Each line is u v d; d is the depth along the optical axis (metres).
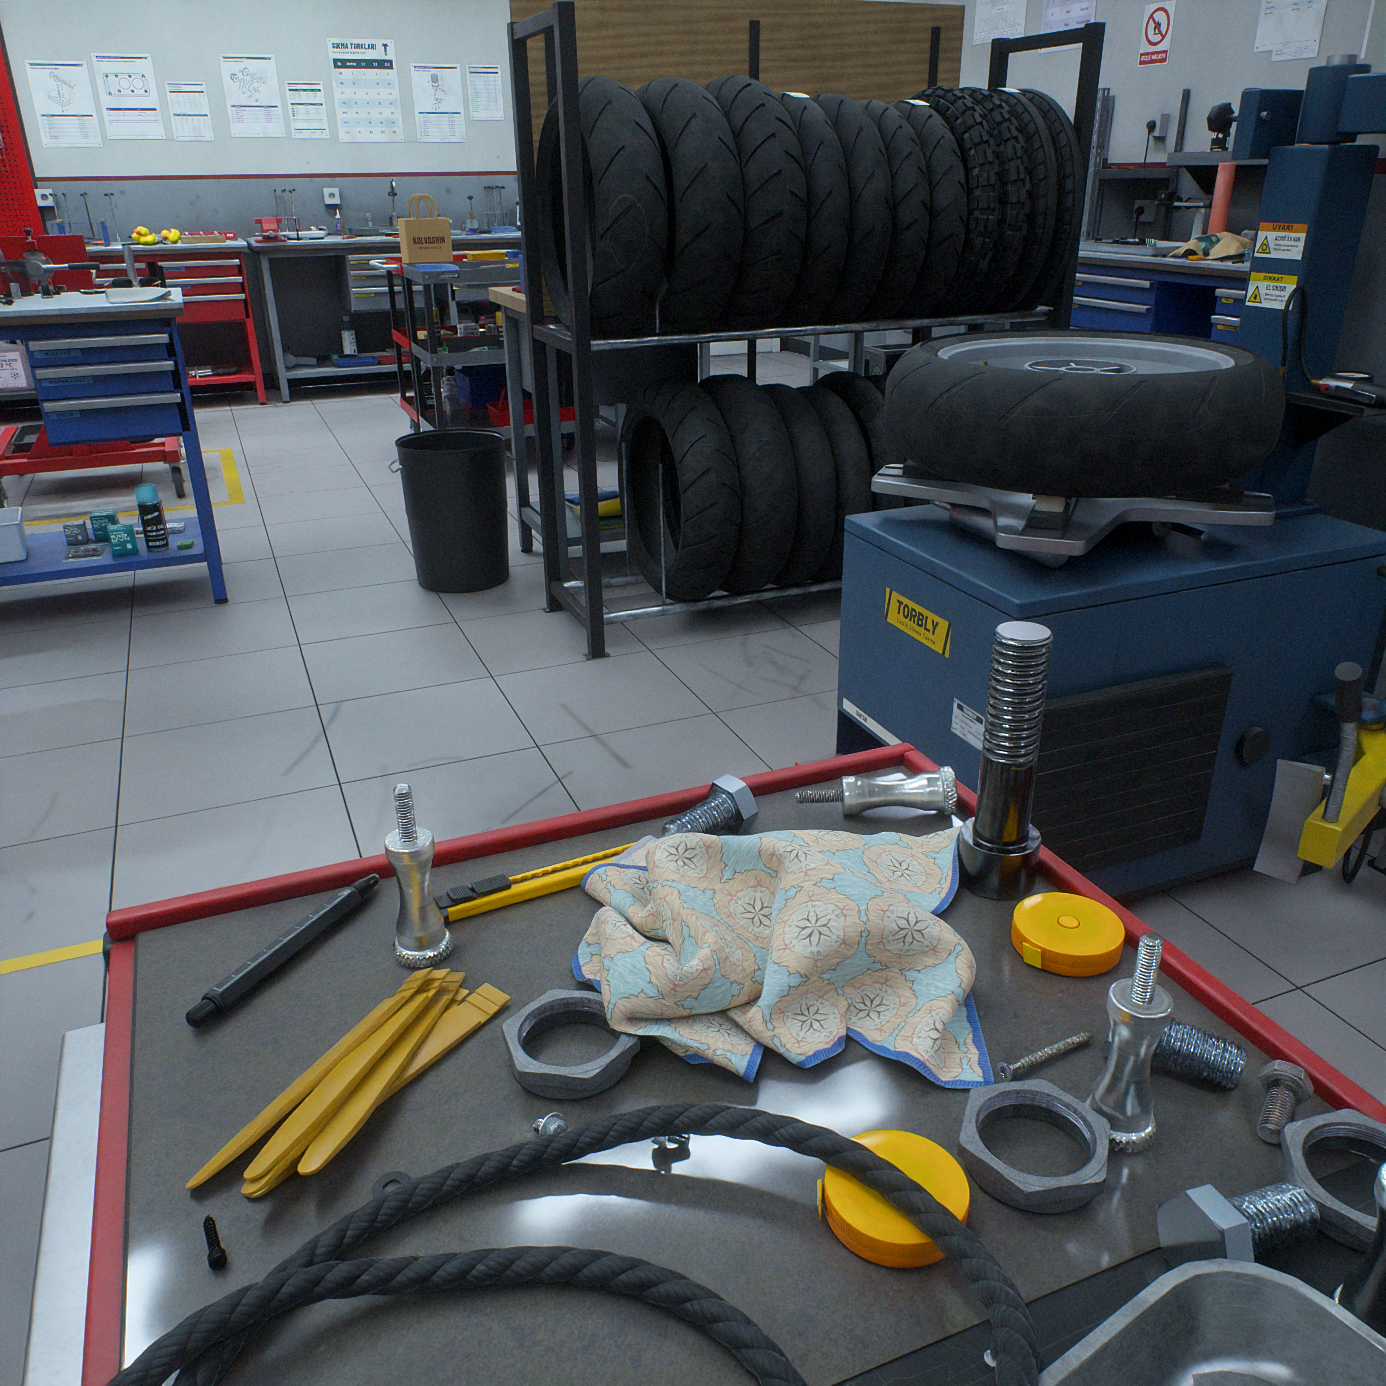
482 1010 0.504
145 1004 0.516
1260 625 1.918
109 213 6.579
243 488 4.969
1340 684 1.543
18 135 6.257
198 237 6.377
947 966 0.499
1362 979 1.903
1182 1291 0.338
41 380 3.215
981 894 0.582
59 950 2.015
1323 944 1.989
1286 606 1.925
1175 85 4.897
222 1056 0.485
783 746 2.695
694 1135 0.442
